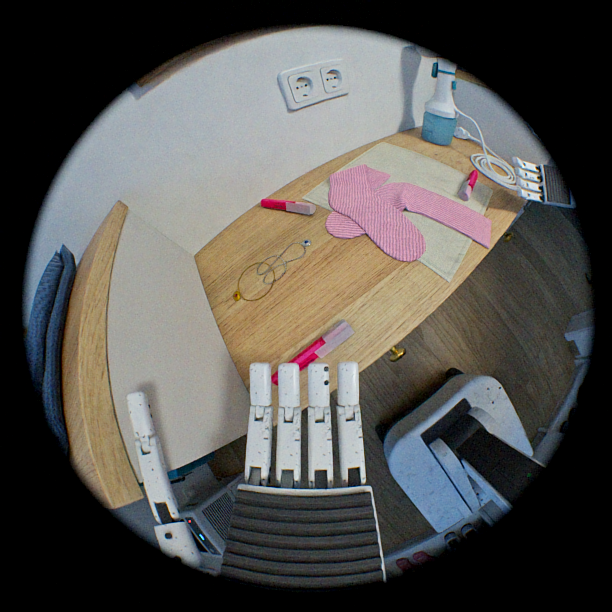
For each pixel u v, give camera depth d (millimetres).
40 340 62
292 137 274
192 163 220
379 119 301
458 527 353
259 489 68
